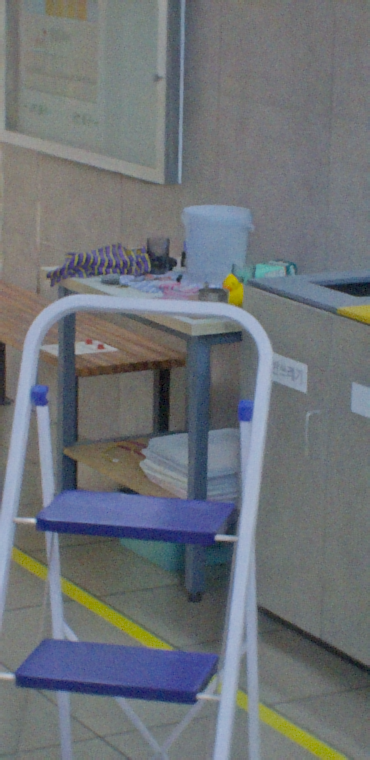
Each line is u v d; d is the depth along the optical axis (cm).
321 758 485.8
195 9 666.3
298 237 626.8
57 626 427.8
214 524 396.2
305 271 625.1
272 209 637.7
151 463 610.4
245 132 647.1
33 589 596.4
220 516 401.0
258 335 398.7
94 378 748.0
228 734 382.2
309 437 544.2
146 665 397.0
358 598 531.2
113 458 637.7
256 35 636.9
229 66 651.8
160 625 569.9
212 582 605.4
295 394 548.2
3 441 750.7
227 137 656.4
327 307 534.4
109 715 508.4
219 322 569.7
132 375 723.4
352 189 600.5
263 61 634.9
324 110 609.2
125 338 704.9
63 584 600.8
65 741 439.9
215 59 658.5
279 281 563.6
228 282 582.0
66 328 641.6
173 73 673.9
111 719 506.0
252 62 640.2
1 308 748.4
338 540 536.8
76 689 389.8
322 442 539.2
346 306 532.5
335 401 532.4
